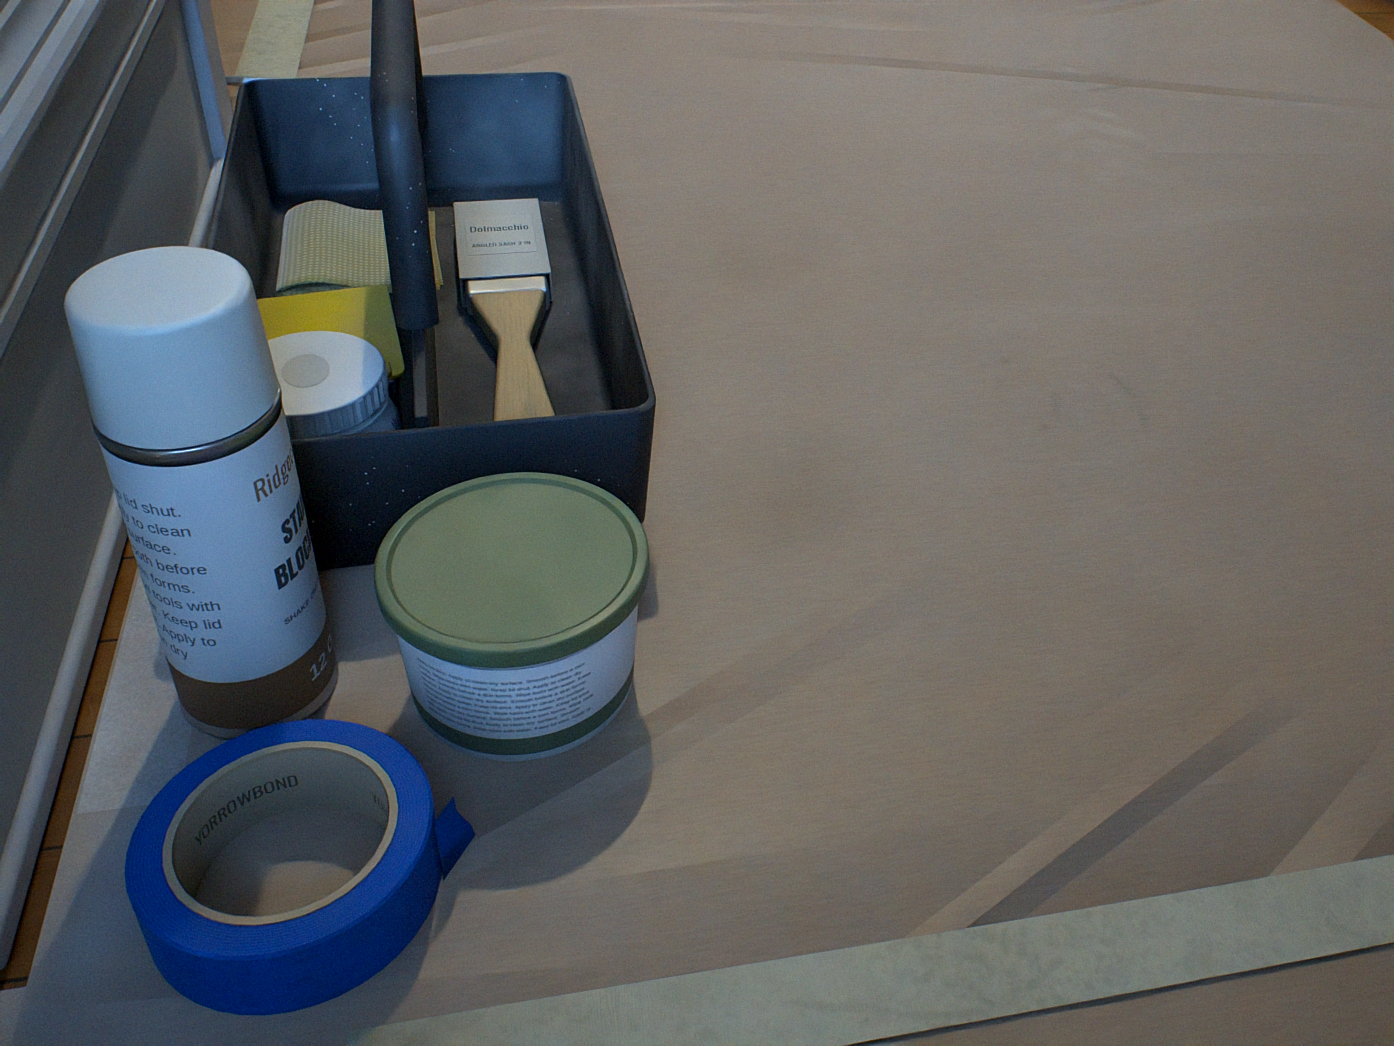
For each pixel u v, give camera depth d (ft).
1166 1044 1.659
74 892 1.694
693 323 2.873
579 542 1.933
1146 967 1.733
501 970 1.659
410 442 2.055
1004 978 1.705
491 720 1.848
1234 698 2.130
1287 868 1.879
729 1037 1.612
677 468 2.475
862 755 1.976
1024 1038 1.650
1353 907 1.833
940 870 1.828
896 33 4.365
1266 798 1.975
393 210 2.149
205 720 1.883
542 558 1.900
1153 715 2.087
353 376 2.170
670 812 1.867
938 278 3.116
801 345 2.840
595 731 1.953
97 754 1.863
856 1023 1.640
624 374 2.417
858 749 1.984
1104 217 3.437
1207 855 1.885
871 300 3.012
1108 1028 1.670
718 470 2.481
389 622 1.798
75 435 2.063
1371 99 4.253
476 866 1.773
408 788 1.719
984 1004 1.674
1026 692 2.103
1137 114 3.996
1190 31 4.620
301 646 1.874
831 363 2.796
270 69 3.713
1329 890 1.852
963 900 1.794
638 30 4.196
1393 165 3.855
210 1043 1.557
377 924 1.597
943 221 3.345
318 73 3.736
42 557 1.887
